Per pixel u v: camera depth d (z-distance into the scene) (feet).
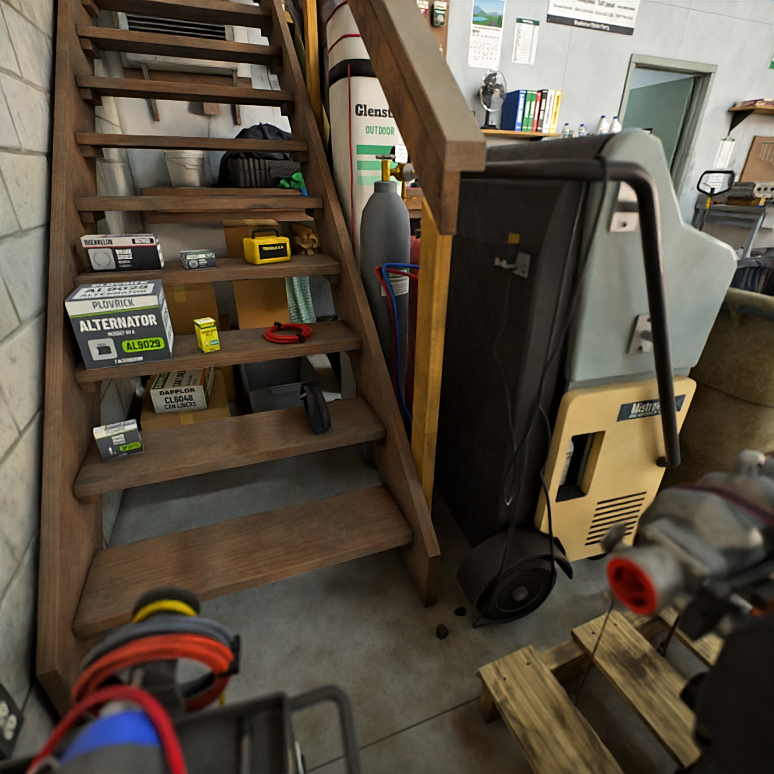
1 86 3.840
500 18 10.536
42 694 3.032
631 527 4.089
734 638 1.441
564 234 2.683
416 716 3.268
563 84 11.787
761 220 13.663
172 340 4.533
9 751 2.356
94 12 6.659
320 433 4.296
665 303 2.775
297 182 8.693
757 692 1.399
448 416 4.477
